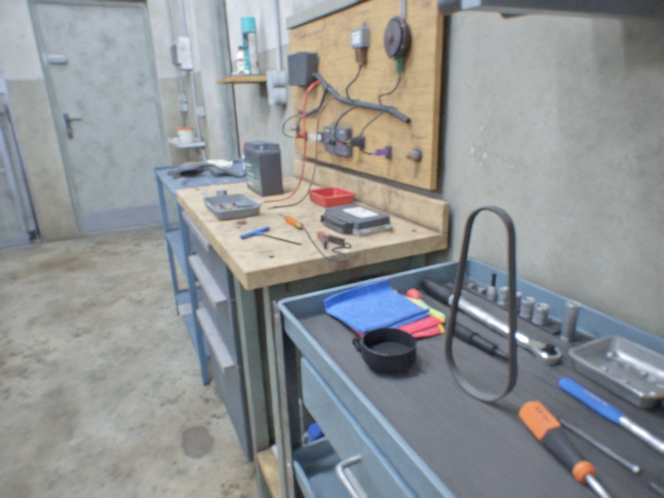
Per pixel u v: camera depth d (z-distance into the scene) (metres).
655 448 0.500
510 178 0.875
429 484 0.435
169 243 2.499
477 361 0.679
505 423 0.551
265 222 1.174
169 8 3.993
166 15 3.998
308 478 0.897
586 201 0.740
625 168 0.675
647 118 0.636
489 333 0.756
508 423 0.551
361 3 1.235
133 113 4.235
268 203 1.382
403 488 0.479
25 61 3.654
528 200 0.845
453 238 1.057
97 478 1.510
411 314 0.770
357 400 0.557
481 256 0.983
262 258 0.914
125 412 1.825
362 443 0.555
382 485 0.523
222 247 1.008
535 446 0.515
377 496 0.541
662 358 0.627
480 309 0.792
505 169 0.882
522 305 0.792
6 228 3.917
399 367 0.640
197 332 1.892
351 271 0.997
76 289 3.043
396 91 1.089
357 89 1.251
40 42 3.759
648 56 0.622
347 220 1.051
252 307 1.194
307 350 0.698
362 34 1.140
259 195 1.486
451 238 1.063
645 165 0.649
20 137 3.778
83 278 3.229
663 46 0.603
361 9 1.166
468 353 0.701
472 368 0.663
